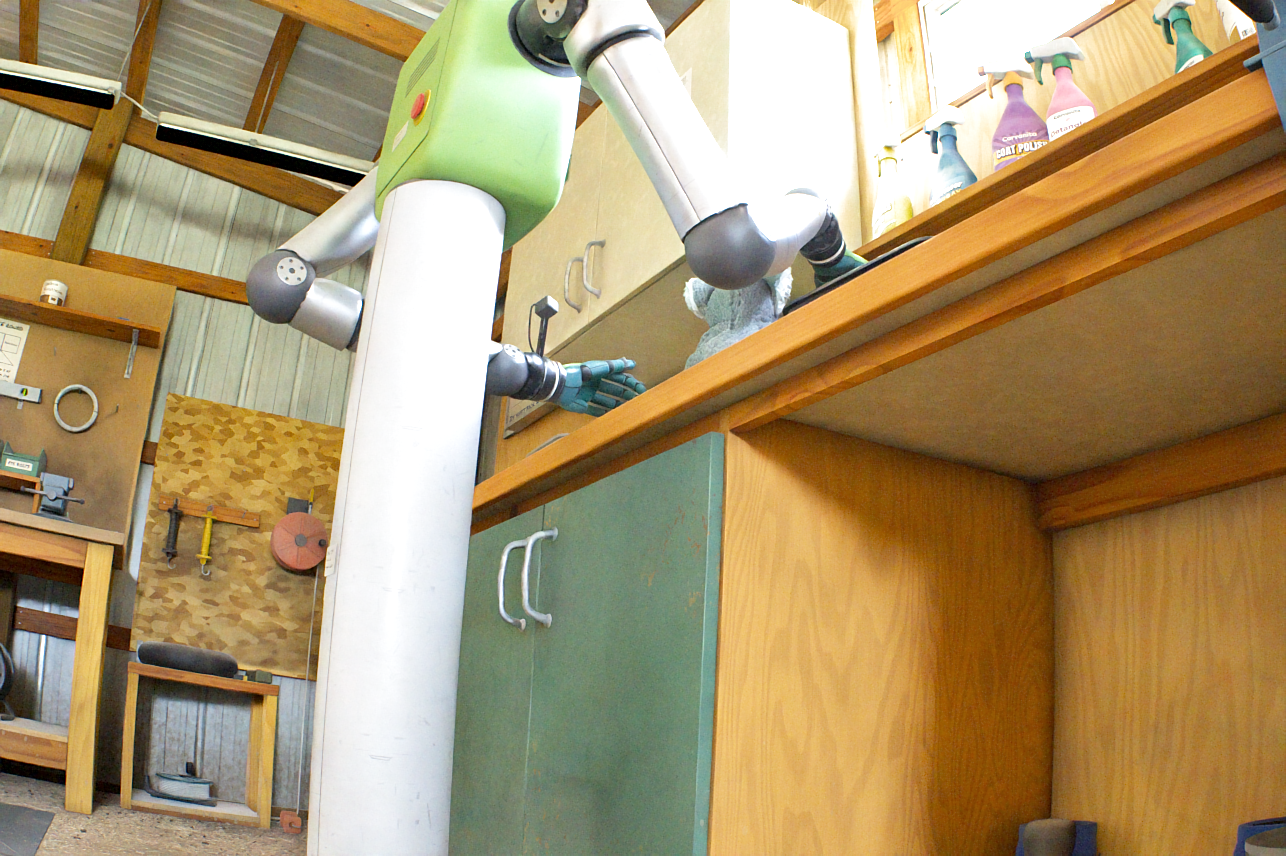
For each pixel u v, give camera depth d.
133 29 3.358
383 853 0.908
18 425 3.232
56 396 3.337
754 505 1.153
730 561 1.119
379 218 1.223
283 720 3.709
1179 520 1.226
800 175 1.919
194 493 3.681
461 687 1.707
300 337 4.112
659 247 2.011
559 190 1.172
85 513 3.312
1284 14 0.538
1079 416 1.136
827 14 2.219
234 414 3.836
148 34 3.324
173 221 3.917
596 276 2.260
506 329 2.731
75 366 3.400
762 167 1.872
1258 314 0.829
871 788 1.147
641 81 1.034
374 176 1.341
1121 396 1.063
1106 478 1.305
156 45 3.448
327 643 0.986
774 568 1.147
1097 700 1.283
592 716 1.269
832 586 1.184
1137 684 1.230
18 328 3.295
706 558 1.110
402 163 1.162
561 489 1.536
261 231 4.117
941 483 1.317
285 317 1.215
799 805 1.091
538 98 1.133
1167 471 1.215
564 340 2.351
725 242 1.013
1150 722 1.195
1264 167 0.595
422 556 1.005
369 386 1.054
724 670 1.083
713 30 1.996
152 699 3.454
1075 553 1.377
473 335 1.102
